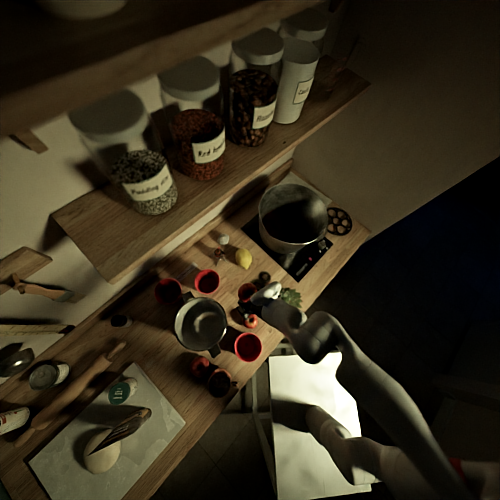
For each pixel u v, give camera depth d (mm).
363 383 336
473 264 2239
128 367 806
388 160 865
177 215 459
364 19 647
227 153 536
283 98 527
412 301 2016
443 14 541
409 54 629
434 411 1696
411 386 1745
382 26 630
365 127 844
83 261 595
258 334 914
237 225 1093
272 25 504
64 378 769
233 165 525
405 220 2353
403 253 2197
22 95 151
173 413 770
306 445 812
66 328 670
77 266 592
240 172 519
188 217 460
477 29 520
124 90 300
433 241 2291
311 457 800
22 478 682
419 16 570
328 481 780
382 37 645
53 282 568
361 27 664
